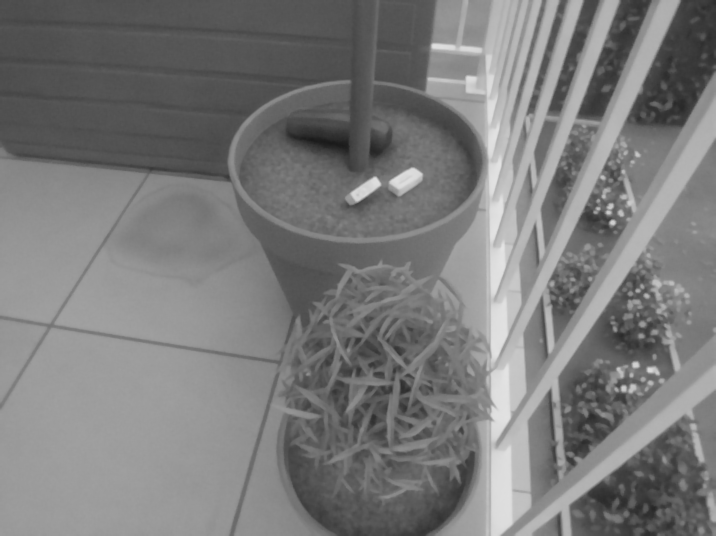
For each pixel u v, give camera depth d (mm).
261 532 619
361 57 520
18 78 920
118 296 853
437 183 635
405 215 598
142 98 914
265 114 696
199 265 898
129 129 977
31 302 843
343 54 788
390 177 642
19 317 822
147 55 843
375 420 395
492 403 359
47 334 802
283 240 561
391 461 423
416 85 812
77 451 680
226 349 788
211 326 815
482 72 1238
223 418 715
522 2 808
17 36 849
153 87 892
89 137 1013
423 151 677
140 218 974
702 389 219
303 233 536
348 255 546
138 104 929
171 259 907
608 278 332
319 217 594
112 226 961
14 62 896
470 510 638
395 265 567
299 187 628
